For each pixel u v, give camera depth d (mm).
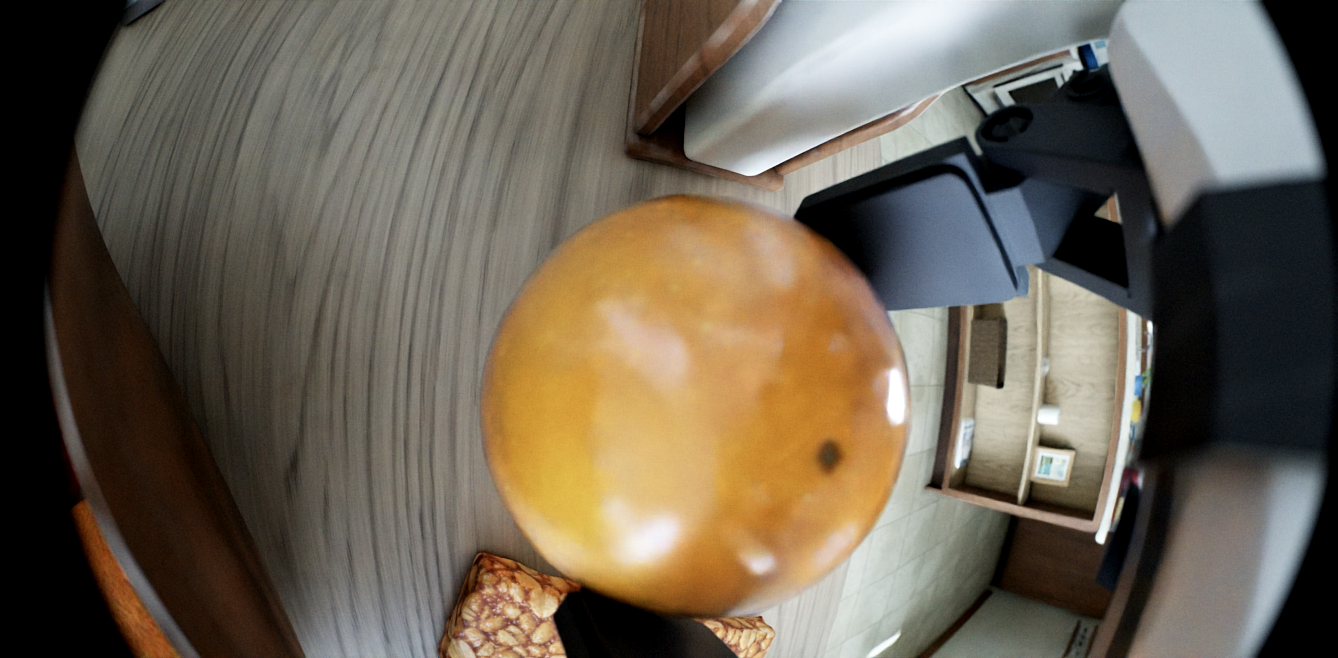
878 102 72
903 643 1671
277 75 56
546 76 100
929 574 1720
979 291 60
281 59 55
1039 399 1215
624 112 113
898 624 1598
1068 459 1098
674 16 83
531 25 96
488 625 76
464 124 89
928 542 1664
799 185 148
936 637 1954
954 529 1839
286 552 59
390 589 75
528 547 97
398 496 80
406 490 81
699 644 53
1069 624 1589
